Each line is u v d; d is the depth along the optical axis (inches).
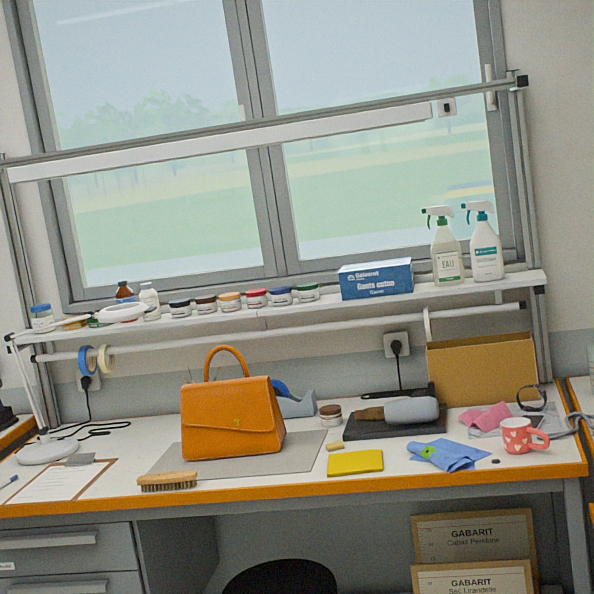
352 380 122.01
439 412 107.63
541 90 110.61
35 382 130.68
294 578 108.32
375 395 120.19
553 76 110.05
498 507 121.72
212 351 106.59
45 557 103.30
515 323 116.60
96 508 99.11
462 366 110.23
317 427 111.60
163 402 127.64
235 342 123.99
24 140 123.92
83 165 103.77
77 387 129.62
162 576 106.56
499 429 101.08
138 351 126.85
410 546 125.07
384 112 96.54
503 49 110.05
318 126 98.09
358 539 126.27
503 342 109.12
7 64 122.28
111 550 101.58
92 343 127.88
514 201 113.25
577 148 111.14
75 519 101.56
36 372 127.54
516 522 116.02
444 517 117.50
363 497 94.83
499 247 108.38
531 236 111.91
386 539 125.52
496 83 94.75
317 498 95.79
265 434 103.97
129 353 127.15
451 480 91.18
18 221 124.86
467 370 110.16
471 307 110.17
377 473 93.92
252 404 104.12
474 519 116.87
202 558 120.90
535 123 111.47
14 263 124.95
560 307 115.18
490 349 109.46
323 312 120.93
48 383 127.94
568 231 113.22
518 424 95.10
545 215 113.35
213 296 116.71
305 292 113.57
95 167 103.55
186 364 125.91
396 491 94.04
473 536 117.33
